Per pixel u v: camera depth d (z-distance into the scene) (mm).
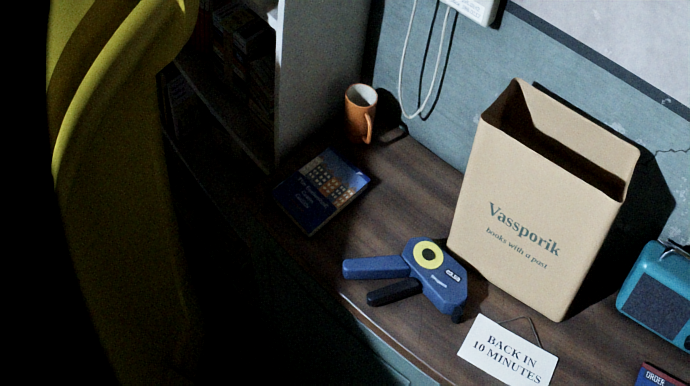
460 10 1011
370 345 853
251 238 937
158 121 797
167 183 870
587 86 1008
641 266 958
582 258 882
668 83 941
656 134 982
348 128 1115
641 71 955
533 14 1004
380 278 886
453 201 1121
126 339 565
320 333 937
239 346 1355
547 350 906
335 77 1125
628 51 953
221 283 1500
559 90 1034
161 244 861
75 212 401
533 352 888
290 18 886
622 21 939
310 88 1042
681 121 954
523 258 933
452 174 1184
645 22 923
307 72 1009
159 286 831
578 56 995
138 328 657
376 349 849
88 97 395
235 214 1303
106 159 570
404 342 810
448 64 1120
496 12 1020
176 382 821
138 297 689
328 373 1007
